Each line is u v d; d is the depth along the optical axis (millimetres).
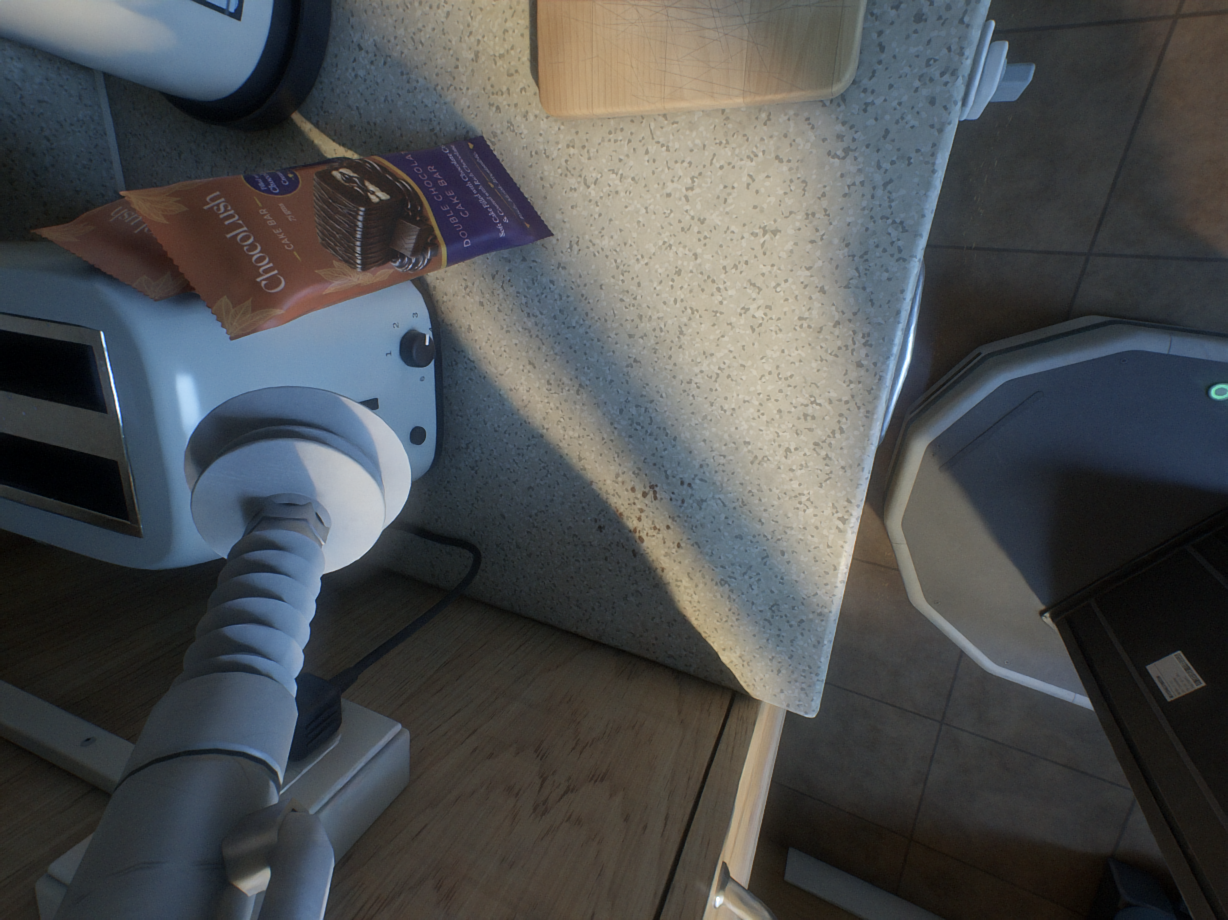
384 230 326
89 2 343
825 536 379
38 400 329
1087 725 1210
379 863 308
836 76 303
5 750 360
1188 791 615
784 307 354
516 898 297
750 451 384
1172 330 883
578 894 301
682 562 424
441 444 469
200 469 135
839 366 351
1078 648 858
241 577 106
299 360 345
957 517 967
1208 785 605
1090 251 1024
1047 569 938
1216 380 811
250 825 75
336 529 133
